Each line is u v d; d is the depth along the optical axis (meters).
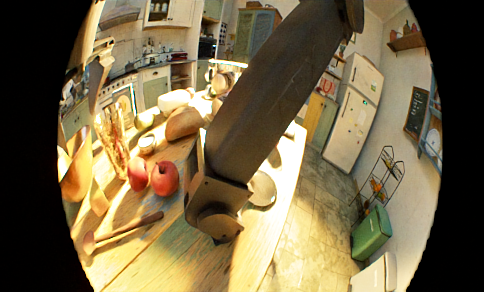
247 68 0.100
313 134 2.040
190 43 1.762
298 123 2.153
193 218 0.097
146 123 0.291
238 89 0.097
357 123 1.374
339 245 0.789
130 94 0.266
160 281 0.082
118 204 0.121
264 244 0.182
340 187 1.471
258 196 0.256
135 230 0.115
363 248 0.534
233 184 0.099
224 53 3.040
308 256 0.750
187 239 0.155
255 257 0.162
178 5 1.108
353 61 1.112
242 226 0.129
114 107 0.135
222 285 0.117
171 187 0.184
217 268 0.136
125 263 0.059
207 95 0.480
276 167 0.345
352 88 1.270
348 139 1.550
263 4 2.002
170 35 1.486
